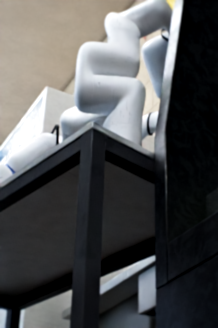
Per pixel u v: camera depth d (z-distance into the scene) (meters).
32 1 4.153
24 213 1.506
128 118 1.491
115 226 1.553
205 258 1.003
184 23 1.425
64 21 4.300
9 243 1.651
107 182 1.374
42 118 2.727
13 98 5.032
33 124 2.819
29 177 1.324
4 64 4.689
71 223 1.545
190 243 1.052
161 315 1.070
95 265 1.074
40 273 1.819
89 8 4.193
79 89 1.535
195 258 1.028
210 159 1.269
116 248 1.661
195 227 1.052
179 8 1.456
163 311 1.068
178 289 1.046
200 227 1.040
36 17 4.274
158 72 1.806
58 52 4.563
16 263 1.762
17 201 1.388
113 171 1.334
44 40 4.462
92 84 1.533
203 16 1.472
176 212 1.162
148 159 1.280
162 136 1.243
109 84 1.537
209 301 0.963
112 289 2.013
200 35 1.434
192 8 1.465
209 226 1.018
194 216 1.180
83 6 4.179
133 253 1.632
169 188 1.180
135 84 1.544
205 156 1.266
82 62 1.570
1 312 2.498
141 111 1.532
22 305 1.955
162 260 1.116
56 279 1.855
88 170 1.158
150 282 1.825
